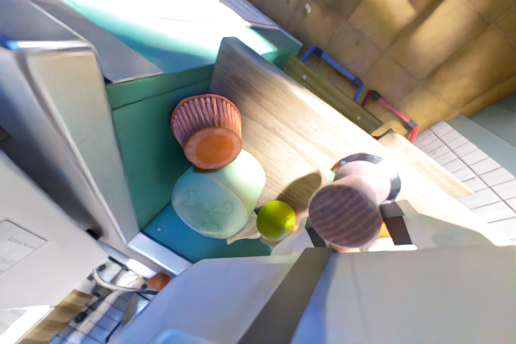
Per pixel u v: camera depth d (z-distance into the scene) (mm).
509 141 505
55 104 74
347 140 170
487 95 610
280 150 208
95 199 141
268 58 342
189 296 78
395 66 651
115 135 115
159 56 136
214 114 147
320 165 201
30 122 86
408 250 53
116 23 135
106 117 100
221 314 61
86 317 993
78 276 264
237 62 162
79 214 228
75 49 70
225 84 181
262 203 293
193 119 143
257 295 62
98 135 103
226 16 300
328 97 419
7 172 103
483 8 503
